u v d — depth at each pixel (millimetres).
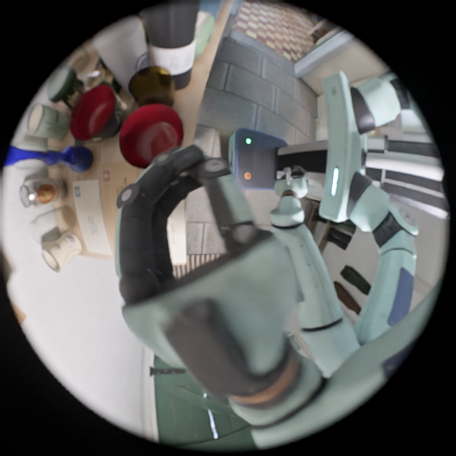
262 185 855
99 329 208
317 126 970
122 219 53
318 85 577
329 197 258
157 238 82
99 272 338
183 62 69
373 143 150
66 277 144
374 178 195
